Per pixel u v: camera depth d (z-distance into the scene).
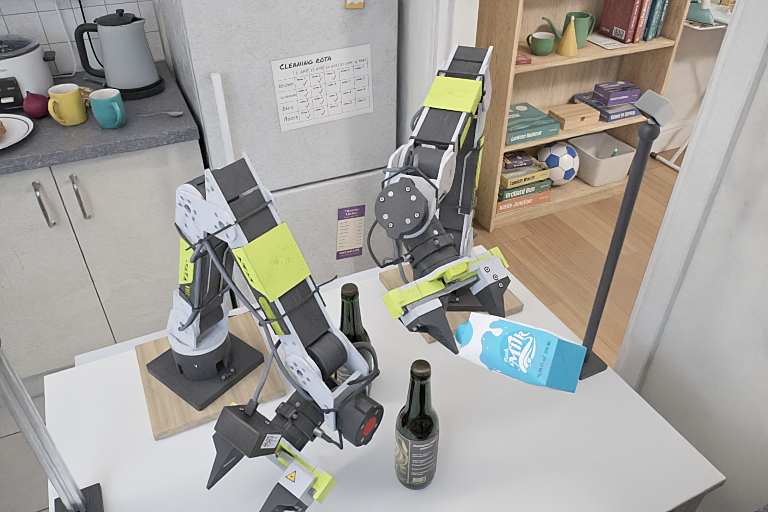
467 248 1.094
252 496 0.858
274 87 1.688
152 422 0.939
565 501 0.851
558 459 0.906
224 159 1.745
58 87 1.680
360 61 1.751
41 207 1.618
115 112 1.644
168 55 2.129
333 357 0.757
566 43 2.502
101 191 1.707
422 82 1.749
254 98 1.682
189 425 0.945
